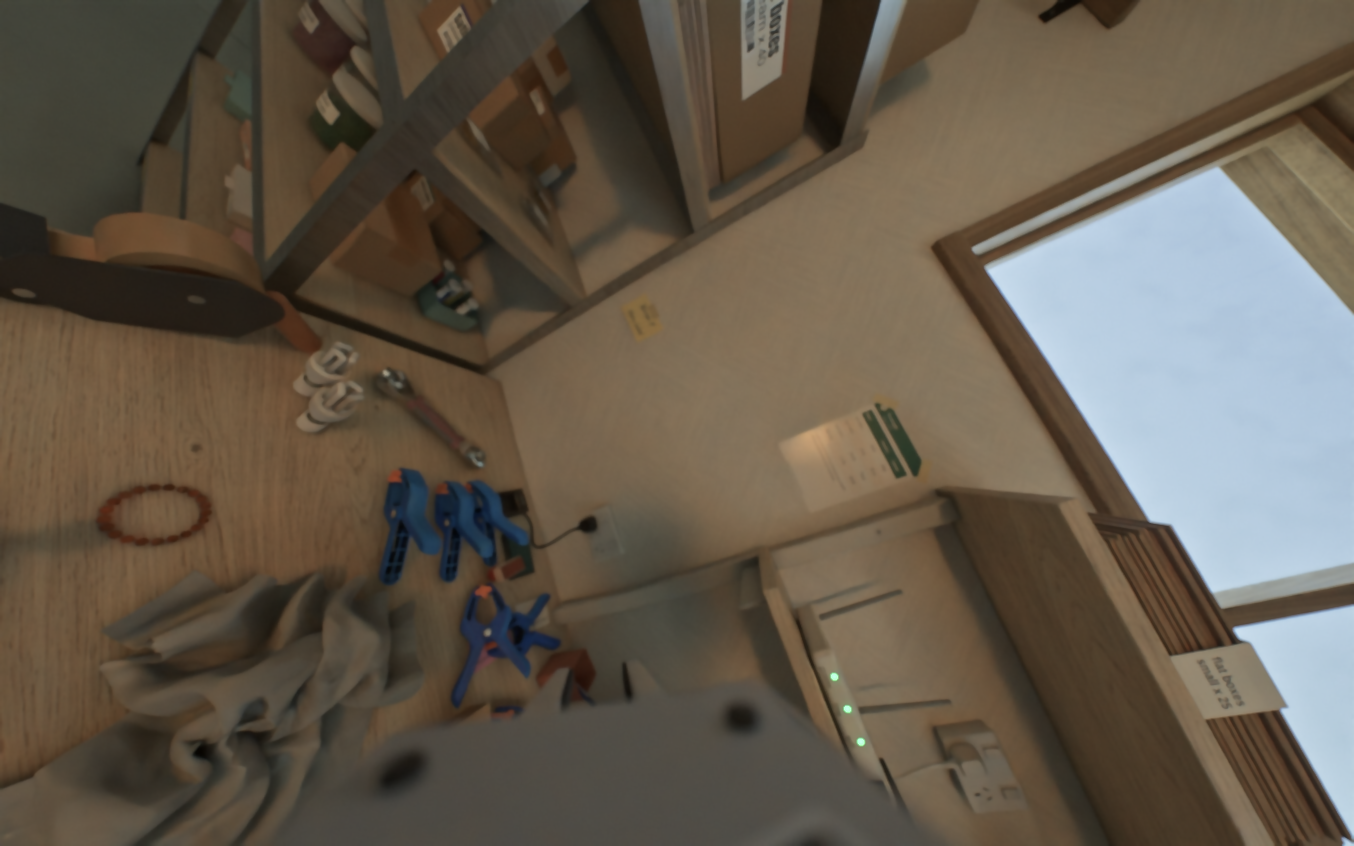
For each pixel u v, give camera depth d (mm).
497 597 511
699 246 666
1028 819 413
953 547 473
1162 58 422
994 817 426
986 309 468
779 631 342
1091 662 308
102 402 259
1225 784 228
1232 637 245
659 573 639
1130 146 430
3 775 173
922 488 494
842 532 492
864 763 331
